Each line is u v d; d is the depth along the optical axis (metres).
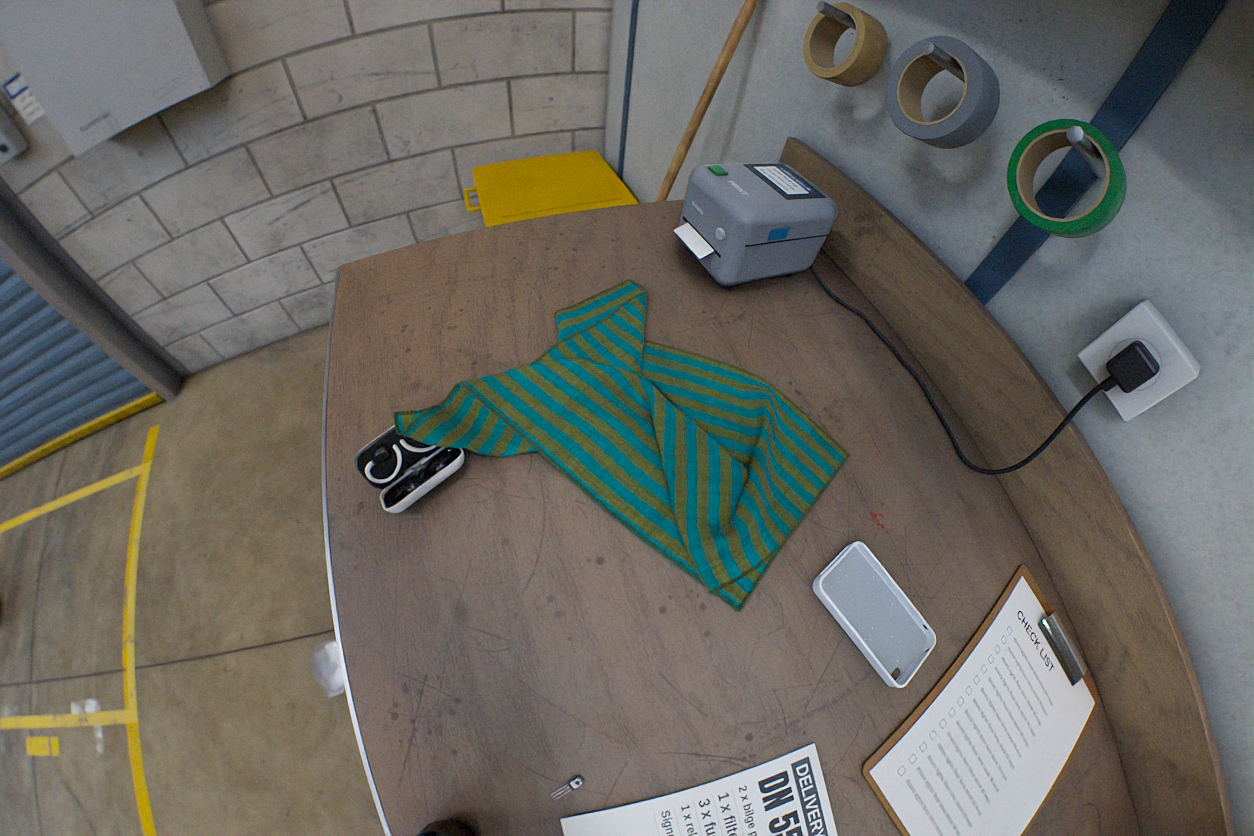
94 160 0.552
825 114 0.491
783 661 0.292
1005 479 0.384
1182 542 0.196
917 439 0.413
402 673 0.264
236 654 0.894
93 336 0.869
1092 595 0.279
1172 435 0.204
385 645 0.273
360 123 0.961
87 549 0.913
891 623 0.308
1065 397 0.312
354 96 0.881
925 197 0.406
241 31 0.563
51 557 0.845
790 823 0.223
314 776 0.768
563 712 0.264
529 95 1.103
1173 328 0.187
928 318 0.441
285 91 0.765
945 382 0.443
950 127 0.265
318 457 1.260
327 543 0.308
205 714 0.774
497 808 0.222
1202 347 0.164
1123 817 0.174
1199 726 0.136
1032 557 0.346
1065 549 0.313
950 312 0.407
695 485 0.354
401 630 0.281
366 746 0.231
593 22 0.942
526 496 0.348
